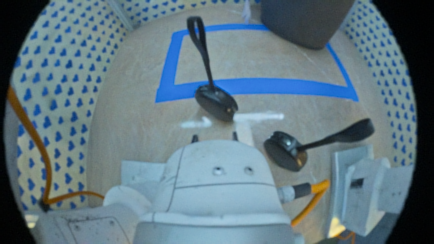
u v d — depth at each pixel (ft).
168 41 1.011
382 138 0.431
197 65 0.862
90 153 0.844
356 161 0.458
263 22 0.894
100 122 0.901
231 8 1.074
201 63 0.862
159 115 0.802
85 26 0.540
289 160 0.454
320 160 0.579
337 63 0.706
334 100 0.644
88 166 0.817
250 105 0.729
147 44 1.068
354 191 0.351
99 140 0.854
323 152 0.586
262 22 0.910
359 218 0.229
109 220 0.228
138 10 1.026
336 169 0.496
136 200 0.383
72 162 0.662
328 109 0.640
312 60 0.749
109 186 0.735
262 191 0.164
